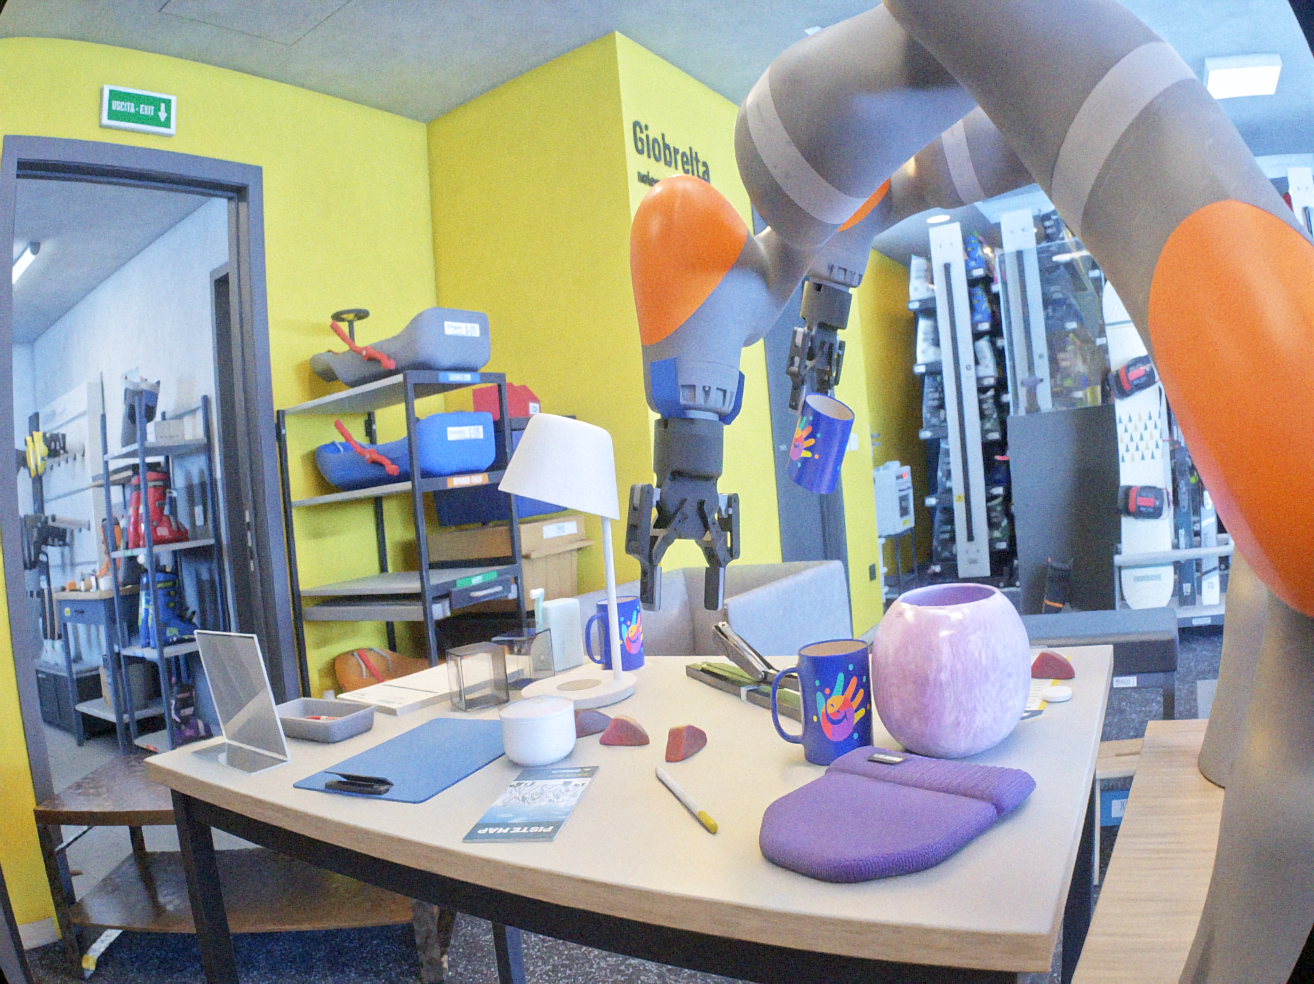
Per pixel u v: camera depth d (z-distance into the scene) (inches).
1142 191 18.96
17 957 50.29
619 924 30.49
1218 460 16.56
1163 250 18.28
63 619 188.23
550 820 34.54
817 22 137.17
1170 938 25.93
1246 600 35.93
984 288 287.68
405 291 151.52
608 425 138.69
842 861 26.11
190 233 176.39
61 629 189.60
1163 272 18.26
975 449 259.75
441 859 33.29
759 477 166.54
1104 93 19.71
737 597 93.05
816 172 28.97
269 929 82.04
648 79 141.13
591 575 142.34
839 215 30.56
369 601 122.41
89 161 100.15
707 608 37.62
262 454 124.30
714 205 34.76
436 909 85.25
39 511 227.55
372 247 145.36
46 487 225.08
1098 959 26.34
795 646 100.61
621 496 138.17
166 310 183.95
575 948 89.50
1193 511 227.95
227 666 48.52
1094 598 193.08
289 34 115.36
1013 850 25.92
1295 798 16.11
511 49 134.54
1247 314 15.69
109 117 101.84
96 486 196.03
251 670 46.58
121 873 94.80
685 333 34.67
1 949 48.58
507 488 52.46
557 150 140.97
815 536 199.52
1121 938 27.10
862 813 29.19
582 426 52.63
